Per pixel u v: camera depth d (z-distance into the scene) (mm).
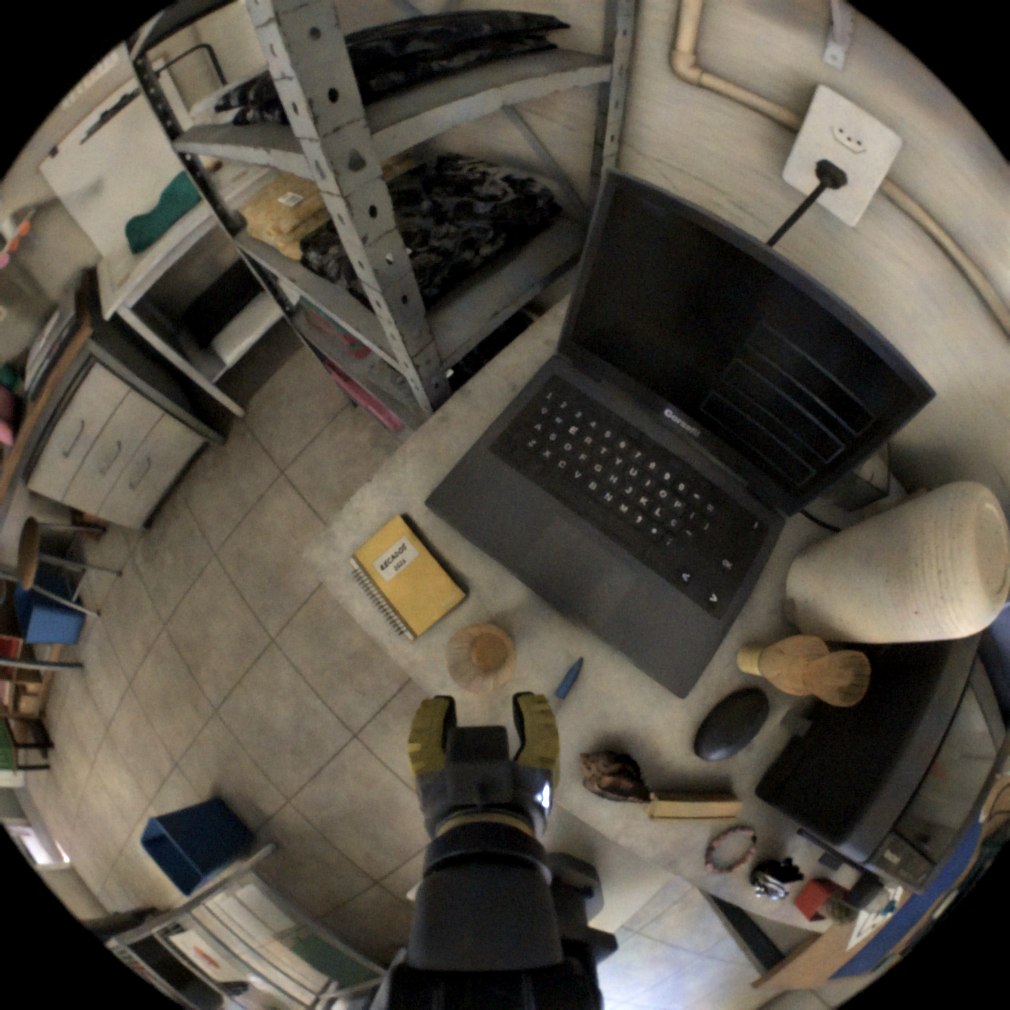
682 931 746
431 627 387
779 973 185
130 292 654
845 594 271
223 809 894
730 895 273
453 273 439
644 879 432
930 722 172
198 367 1161
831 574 295
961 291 172
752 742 335
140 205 711
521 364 465
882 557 228
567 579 379
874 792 168
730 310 281
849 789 195
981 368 198
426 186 447
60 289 634
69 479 764
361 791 968
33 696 851
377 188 217
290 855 883
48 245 459
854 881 235
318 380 1357
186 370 990
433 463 435
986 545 140
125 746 964
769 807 308
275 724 1028
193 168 399
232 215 552
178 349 1338
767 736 335
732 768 329
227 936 679
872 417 245
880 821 153
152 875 741
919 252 191
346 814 943
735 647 366
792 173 225
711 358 325
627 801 310
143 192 689
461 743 129
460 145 514
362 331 468
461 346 457
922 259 193
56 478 709
